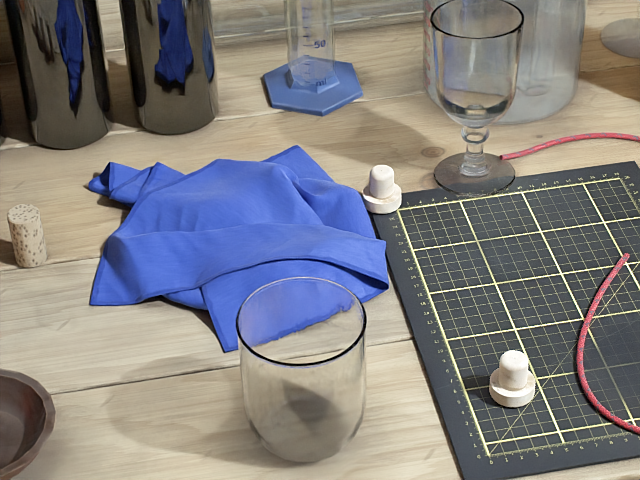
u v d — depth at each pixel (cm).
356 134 123.6
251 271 106.1
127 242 110.3
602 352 102.2
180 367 102.8
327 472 95.0
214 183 117.0
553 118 124.5
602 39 133.7
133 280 108.7
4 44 132.3
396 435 97.3
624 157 120.0
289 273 105.3
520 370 96.8
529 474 94.1
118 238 111.1
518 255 110.4
